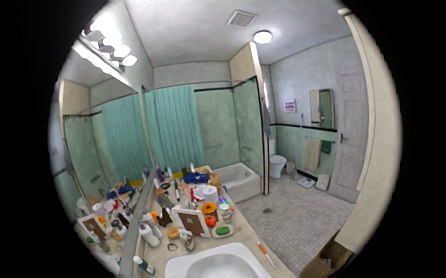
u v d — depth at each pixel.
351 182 1.132
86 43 0.169
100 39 0.247
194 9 0.728
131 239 0.357
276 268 0.293
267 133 1.729
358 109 0.965
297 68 1.922
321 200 1.446
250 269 0.337
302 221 1.216
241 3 0.700
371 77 0.130
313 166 1.954
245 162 2.272
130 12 0.460
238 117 2.417
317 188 1.760
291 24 0.963
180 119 1.400
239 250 0.432
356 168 1.059
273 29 1.142
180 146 1.436
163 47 1.294
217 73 2.250
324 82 1.490
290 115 2.430
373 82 0.124
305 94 1.940
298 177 2.286
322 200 1.437
